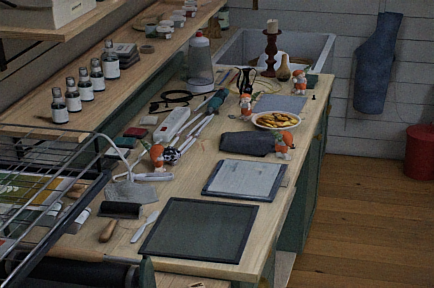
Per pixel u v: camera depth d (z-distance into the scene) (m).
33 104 1.863
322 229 3.395
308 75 2.971
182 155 2.366
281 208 2.060
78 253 1.643
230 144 2.372
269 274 2.333
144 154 2.374
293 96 2.814
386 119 3.907
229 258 1.840
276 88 2.898
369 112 3.710
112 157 2.336
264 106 2.726
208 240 1.911
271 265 2.344
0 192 1.398
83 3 1.663
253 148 2.365
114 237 1.930
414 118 3.866
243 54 3.695
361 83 3.701
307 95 2.829
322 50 3.592
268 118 2.536
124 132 2.488
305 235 3.131
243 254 1.855
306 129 2.543
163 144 2.441
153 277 1.684
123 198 2.101
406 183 3.791
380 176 3.862
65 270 1.660
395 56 3.691
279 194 2.132
